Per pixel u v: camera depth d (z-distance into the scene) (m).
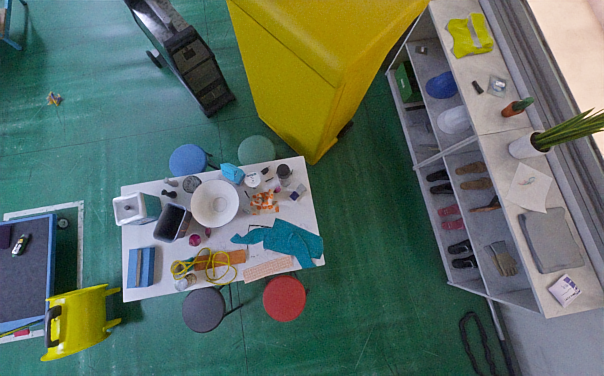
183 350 1.807
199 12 2.489
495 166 1.330
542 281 1.199
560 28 1.883
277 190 1.284
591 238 1.215
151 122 2.217
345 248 1.968
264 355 1.799
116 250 1.967
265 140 1.699
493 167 1.329
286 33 0.945
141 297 1.204
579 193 1.228
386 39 0.959
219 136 2.186
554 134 1.146
